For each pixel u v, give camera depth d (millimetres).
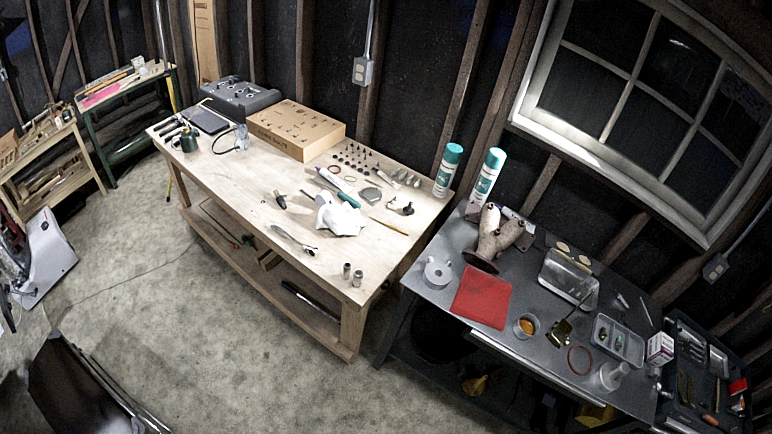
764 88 322
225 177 1155
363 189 1194
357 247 1001
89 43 1822
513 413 1161
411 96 1245
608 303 865
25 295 1040
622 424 643
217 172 1170
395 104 1313
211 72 1867
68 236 1643
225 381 1294
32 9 1045
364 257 977
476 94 1076
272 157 1275
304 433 1188
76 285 1411
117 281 1524
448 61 1063
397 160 1493
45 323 1147
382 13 1029
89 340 1208
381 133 1453
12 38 1005
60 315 1230
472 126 1160
